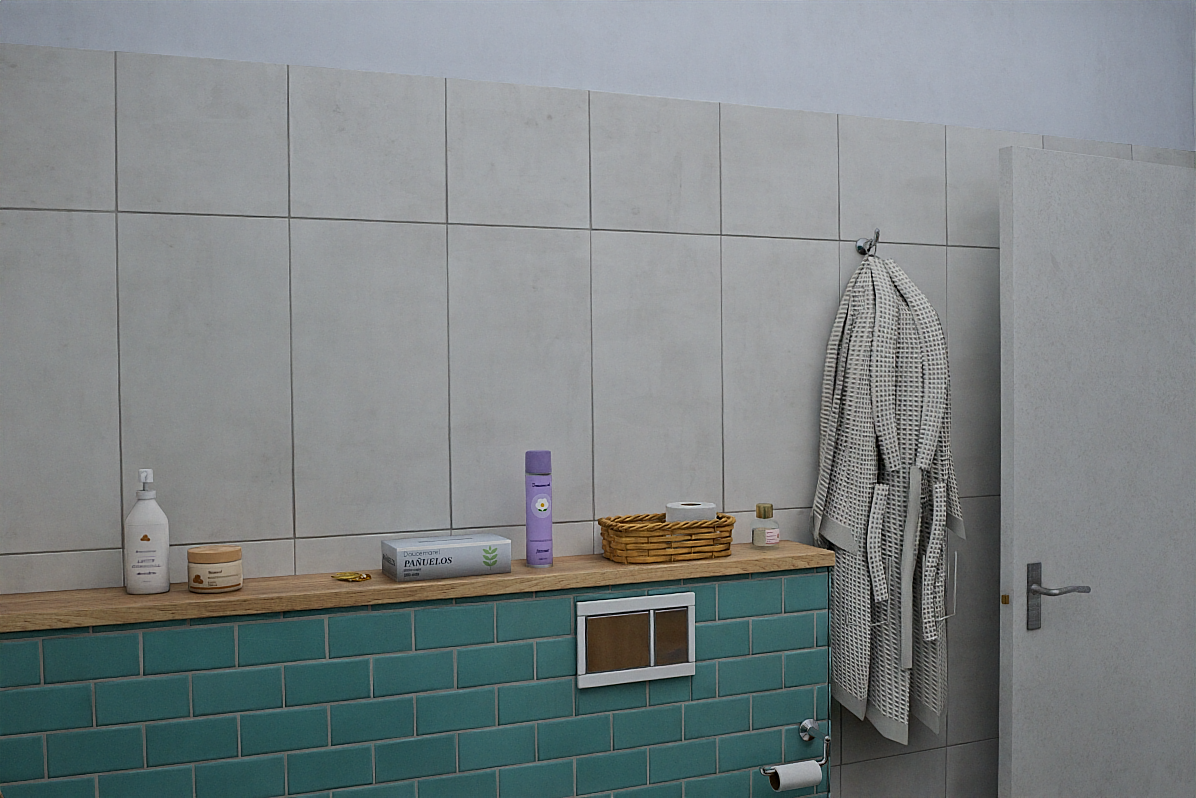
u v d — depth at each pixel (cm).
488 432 220.6
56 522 192.0
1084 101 277.0
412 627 197.7
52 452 191.6
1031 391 244.5
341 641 192.9
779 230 244.0
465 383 218.7
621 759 212.9
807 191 246.5
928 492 245.2
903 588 237.8
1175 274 265.0
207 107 199.9
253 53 203.4
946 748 264.1
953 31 261.6
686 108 235.2
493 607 203.1
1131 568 260.0
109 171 194.1
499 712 203.7
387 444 213.3
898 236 255.7
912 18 257.1
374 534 212.8
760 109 241.8
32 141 189.4
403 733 197.2
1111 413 255.9
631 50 231.2
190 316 199.6
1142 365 260.3
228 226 201.7
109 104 193.9
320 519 208.8
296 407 206.8
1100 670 256.1
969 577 265.2
